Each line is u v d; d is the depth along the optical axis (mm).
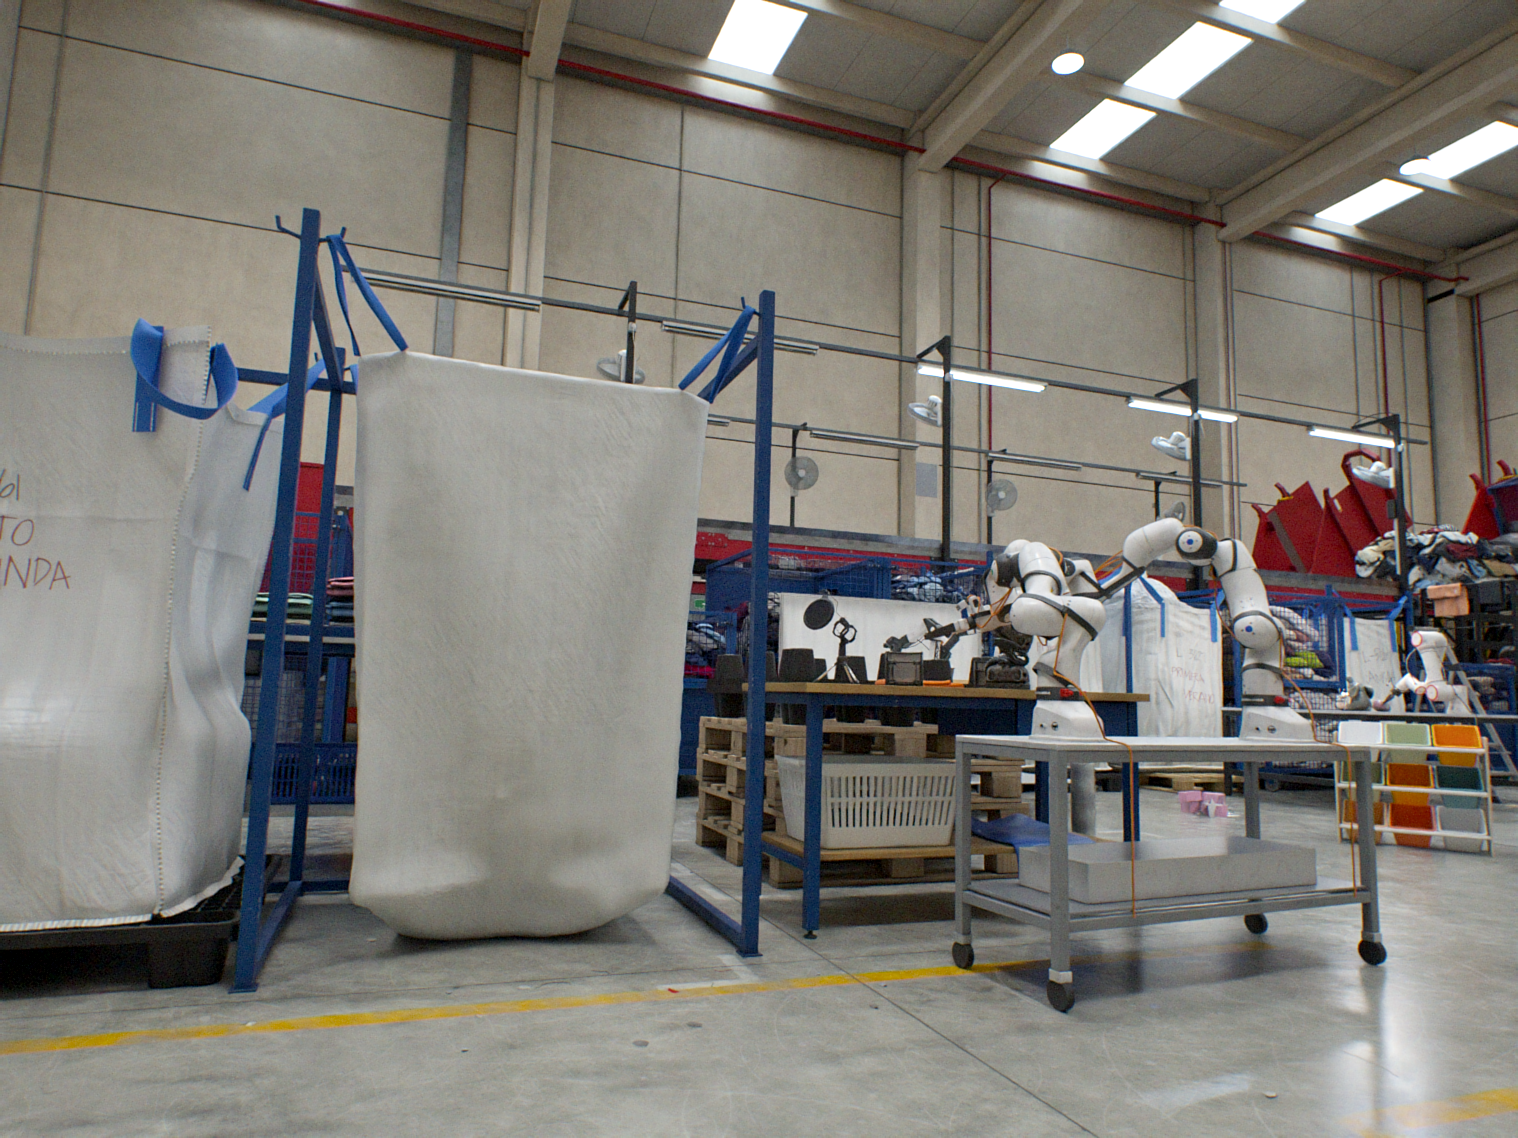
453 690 2591
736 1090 1751
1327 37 13299
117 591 2377
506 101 13391
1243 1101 1763
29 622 2322
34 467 2377
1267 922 3060
